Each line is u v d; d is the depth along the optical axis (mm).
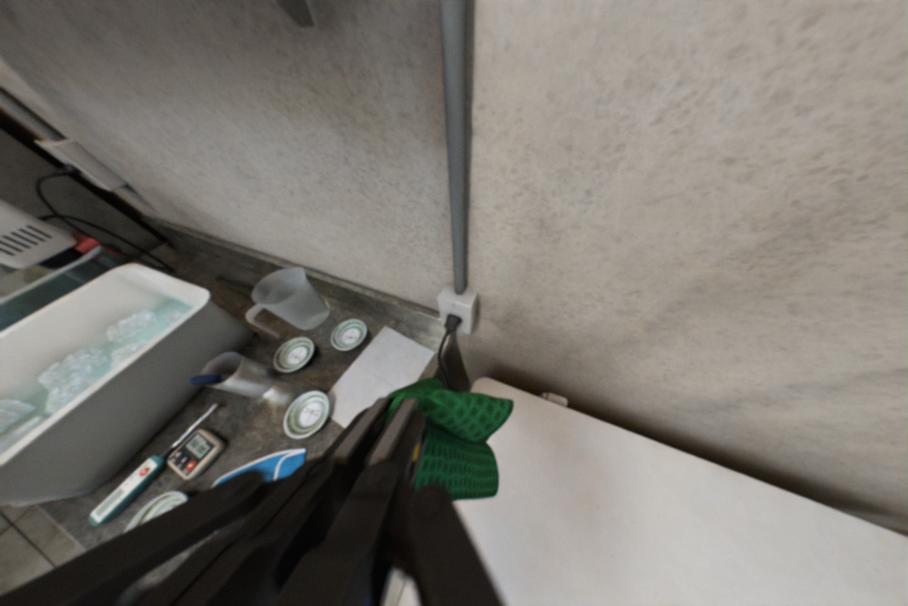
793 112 149
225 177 449
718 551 375
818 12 122
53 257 503
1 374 438
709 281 259
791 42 131
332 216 422
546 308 406
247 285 722
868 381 286
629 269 284
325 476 66
